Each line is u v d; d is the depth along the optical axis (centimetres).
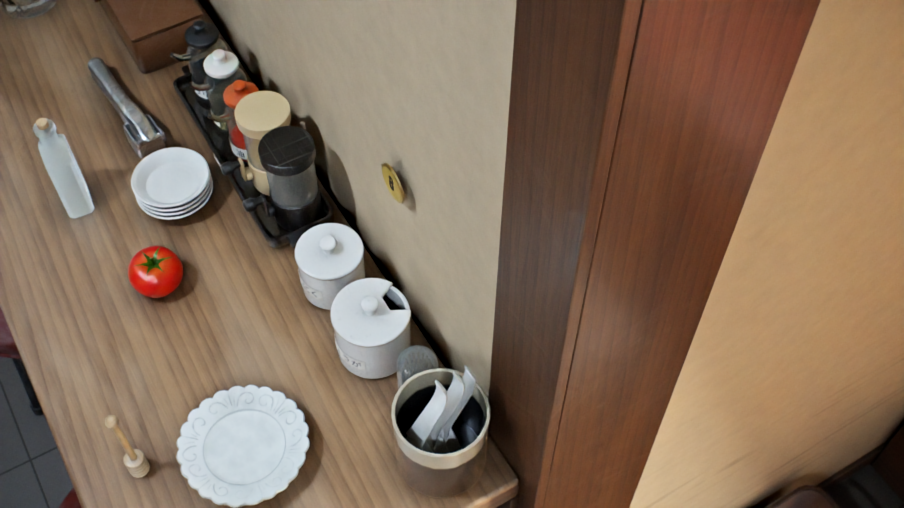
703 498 147.2
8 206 124.4
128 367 111.7
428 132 88.0
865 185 90.1
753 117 67.0
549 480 100.3
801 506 171.3
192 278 118.2
